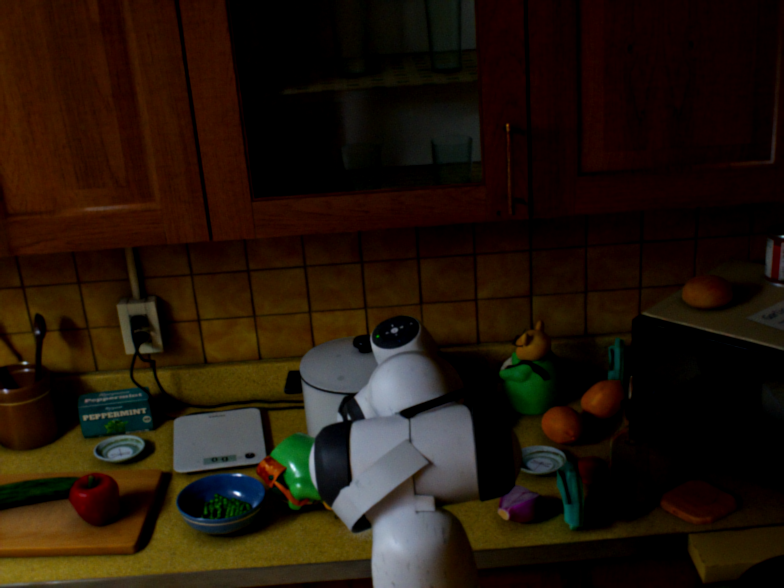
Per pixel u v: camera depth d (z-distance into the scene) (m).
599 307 2.410
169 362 2.409
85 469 2.210
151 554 1.940
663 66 1.857
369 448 1.209
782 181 1.954
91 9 1.766
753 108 1.896
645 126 1.899
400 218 1.944
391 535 1.179
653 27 1.828
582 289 2.389
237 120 1.855
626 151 1.916
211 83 1.827
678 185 1.947
